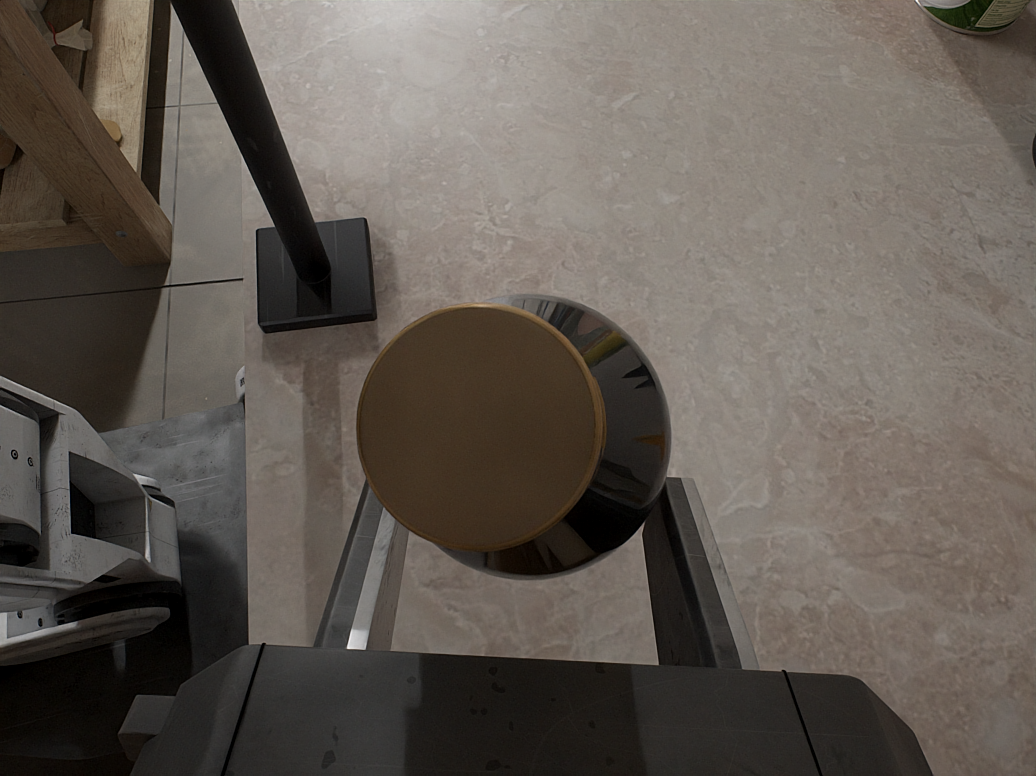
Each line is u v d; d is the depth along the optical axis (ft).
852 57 1.565
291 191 1.040
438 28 1.549
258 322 1.228
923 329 1.316
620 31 1.567
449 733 0.316
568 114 1.473
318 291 1.252
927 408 1.257
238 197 4.904
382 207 1.370
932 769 1.041
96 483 2.651
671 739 0.321
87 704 3.198
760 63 1.548
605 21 1.576
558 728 0.321
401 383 0.282
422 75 1.497
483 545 0.273
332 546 1.127
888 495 1.194
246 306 1.279
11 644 2.778
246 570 3.442
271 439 1.188
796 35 1.583
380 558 0.449
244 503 3.563
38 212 4.188
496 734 0.317
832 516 1.177
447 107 1.468
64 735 3.148
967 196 1.435
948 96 1.533
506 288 1.314
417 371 0.282
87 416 4.277
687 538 0.486
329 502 1.153
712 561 0.468
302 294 1.248
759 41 1.572
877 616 1.119
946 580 1.145
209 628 3.338
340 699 0.325
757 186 1.423
